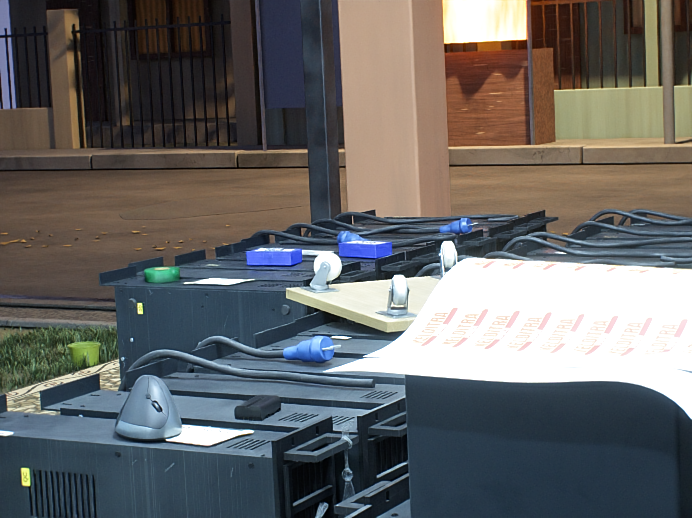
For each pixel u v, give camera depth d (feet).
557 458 4.678
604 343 4.941
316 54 18.817
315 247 13.667
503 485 4.782
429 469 4.908
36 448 6.972
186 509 6.642
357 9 18.914
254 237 13.933
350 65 19.053
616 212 14.068
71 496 7.471
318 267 9.921
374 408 6.893
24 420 7.377
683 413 4.511
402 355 5.055
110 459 6.792
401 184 18.934
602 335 4.988
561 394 4.646
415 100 18.731
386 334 9.213
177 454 6.628
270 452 6.552
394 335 9.102
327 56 18.873
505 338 5.111
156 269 12.034
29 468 7.004
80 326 19.444
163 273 11.875
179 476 6.637
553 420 4.669
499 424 4.763
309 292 9.889
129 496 6.770
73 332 19.315
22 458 7.016
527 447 4.724
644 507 4.556
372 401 7.380
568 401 4.637
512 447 4.750
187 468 6.613
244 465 6.481
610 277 5.216
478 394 4.787
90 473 6.851
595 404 4.594
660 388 4.350
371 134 19.037
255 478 6.464
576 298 5.178
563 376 4.570
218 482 6.550
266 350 8.900
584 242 12.631
